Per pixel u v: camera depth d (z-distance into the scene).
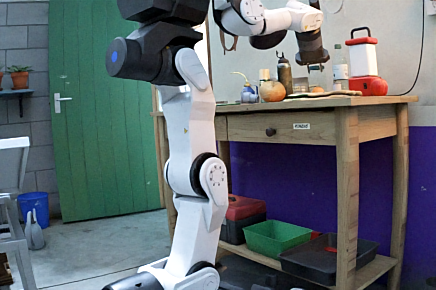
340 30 1.570
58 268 1.881
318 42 1.174
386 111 1.226
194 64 1.080
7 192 1.519
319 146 1.741
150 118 3.109
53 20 2.688
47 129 2.918
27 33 2.779
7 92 2.445
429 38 1.220
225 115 1.517
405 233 1.307
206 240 1.160
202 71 1.104
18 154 1.155
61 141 2.761
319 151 1.743
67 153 2.786
